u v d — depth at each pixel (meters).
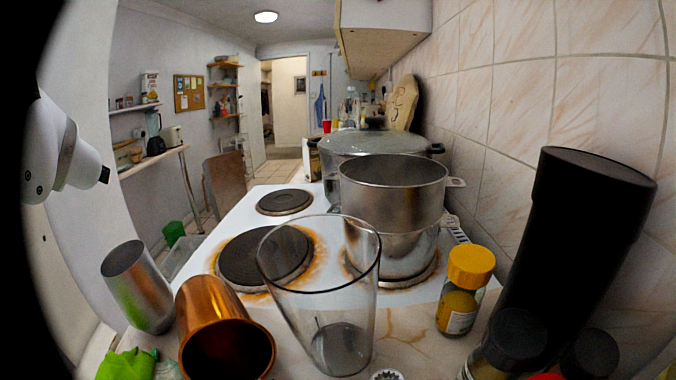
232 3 1.473
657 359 0.050
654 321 0.077
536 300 0.139
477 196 0.440
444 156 0.609
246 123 3.176
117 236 0.440
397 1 0.575
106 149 0.388
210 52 2.015
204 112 2.141
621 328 0.113
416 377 0.165
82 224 0.235
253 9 1.777
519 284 0.159
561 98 0.213
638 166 0.122
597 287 0.106
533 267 0.144
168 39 1.184
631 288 0.116
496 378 0.133
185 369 0.081
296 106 5.089
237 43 2.657
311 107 3.999
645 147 0.112
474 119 0.436
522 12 0.242
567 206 0.114
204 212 2.109
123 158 0.816
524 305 0.149
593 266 0.104
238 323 0.186
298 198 0.562
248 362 0.149
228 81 2.634
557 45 0.199
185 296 0.130
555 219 0.123
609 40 0.125
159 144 1.119
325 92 3.948
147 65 1.008
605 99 0.151
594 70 0.156
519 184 0.309
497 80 0.341
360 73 1.831
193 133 1.955
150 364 0.079
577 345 0.089
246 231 0.400
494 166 0.376
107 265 0.097
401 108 0.730
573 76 0.187
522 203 0.303
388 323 0.228
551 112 0.234
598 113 0.163
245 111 3.102
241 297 0.257
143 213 1.148
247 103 3.151
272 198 0.552
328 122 1.855
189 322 0.105
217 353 0.144
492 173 0.383
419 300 0.291
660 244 0.093
